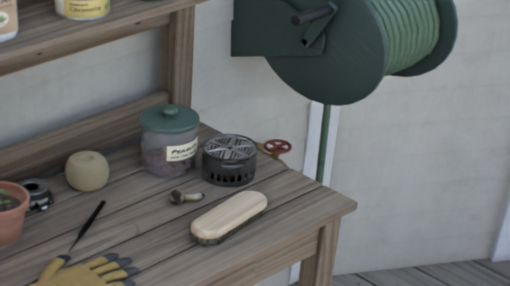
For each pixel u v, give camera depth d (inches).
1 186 77.24
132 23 75.70
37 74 82.08
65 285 72.36
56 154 84.34
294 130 108.18
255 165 84.49
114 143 88.08
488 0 105.81
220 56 94.95
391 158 115.87
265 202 80.34
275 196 83.43
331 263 87.08
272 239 78.84
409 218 122.03
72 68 84.09
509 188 121.89
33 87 82.76
